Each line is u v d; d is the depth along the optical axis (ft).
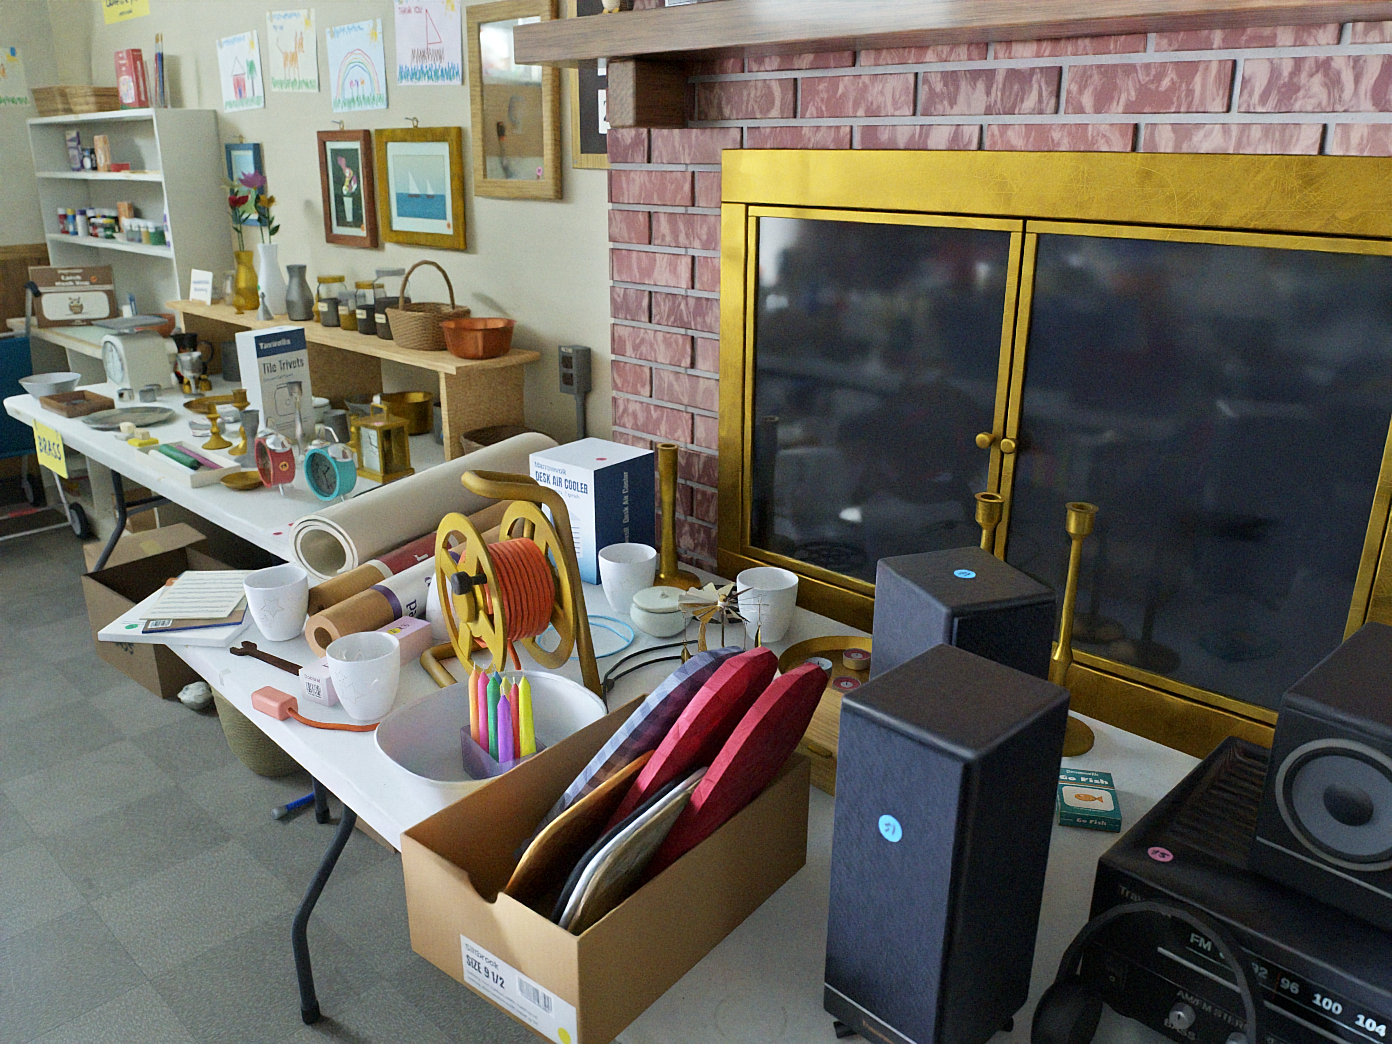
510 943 2.808
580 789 3.232
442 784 3.548
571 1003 2.703
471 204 8.560
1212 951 2.632
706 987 3.022
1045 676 3.145
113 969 6.363
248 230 11.289
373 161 9.373
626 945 2.791
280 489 7.287
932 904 2.416
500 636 4.246
